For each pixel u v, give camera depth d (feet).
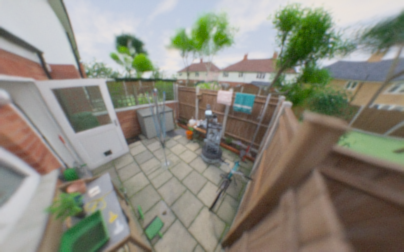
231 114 10.001
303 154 1.098
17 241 1.433
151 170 7.234
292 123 2.044
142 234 3.957
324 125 0.869
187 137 11.411
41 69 4.686
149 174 6.919
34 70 3.958
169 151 9.362
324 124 0.867
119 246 2.097
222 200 5.607
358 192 1.175
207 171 7.497
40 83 3.738
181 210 5.010
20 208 1.707
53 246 1.676
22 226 1.575
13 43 3.340
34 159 2.311
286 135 2.306
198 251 3.603
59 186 2.626
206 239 3.980
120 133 7.843
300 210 0.933
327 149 0.926
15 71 2.903
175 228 4.282
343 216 1.373
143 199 5.340
